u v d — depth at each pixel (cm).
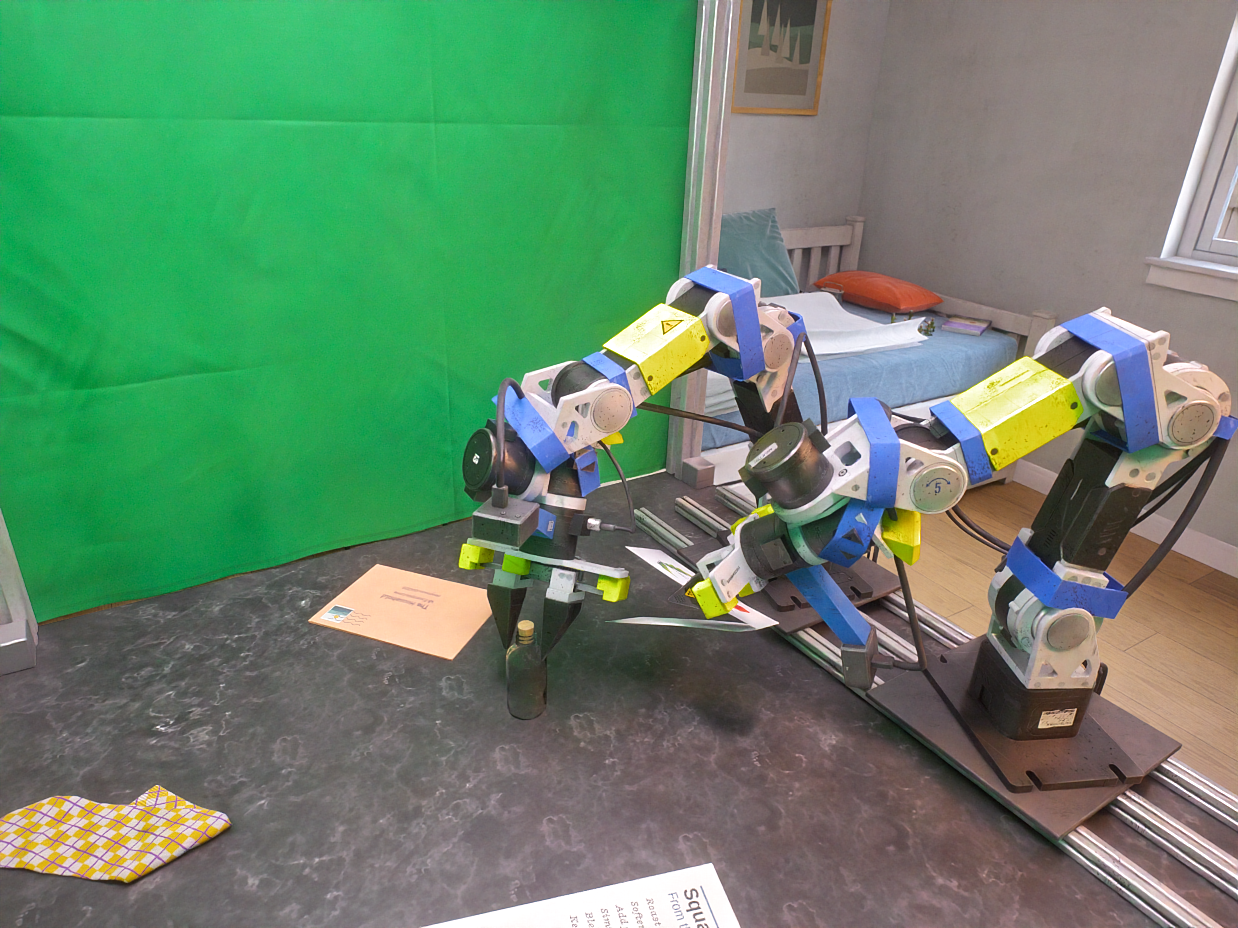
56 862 63.3
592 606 97.8
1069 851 67.6
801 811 71.0
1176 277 260.3
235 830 66.9
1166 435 62.6
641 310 119.4
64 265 79.5
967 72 308.5
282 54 83.1
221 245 86.4
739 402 90.8
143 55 77.1
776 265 317.0
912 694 81.5
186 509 94.6
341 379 99.0
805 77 322.2
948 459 62.2
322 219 91.0
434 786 71.9
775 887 64.0
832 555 66.8
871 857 66.9
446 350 105.1
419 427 106.9
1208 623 237.8
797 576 71.0
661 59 106.0
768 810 70.9
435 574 102.8
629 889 63.2
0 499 84.3
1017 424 62.0
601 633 93.0
